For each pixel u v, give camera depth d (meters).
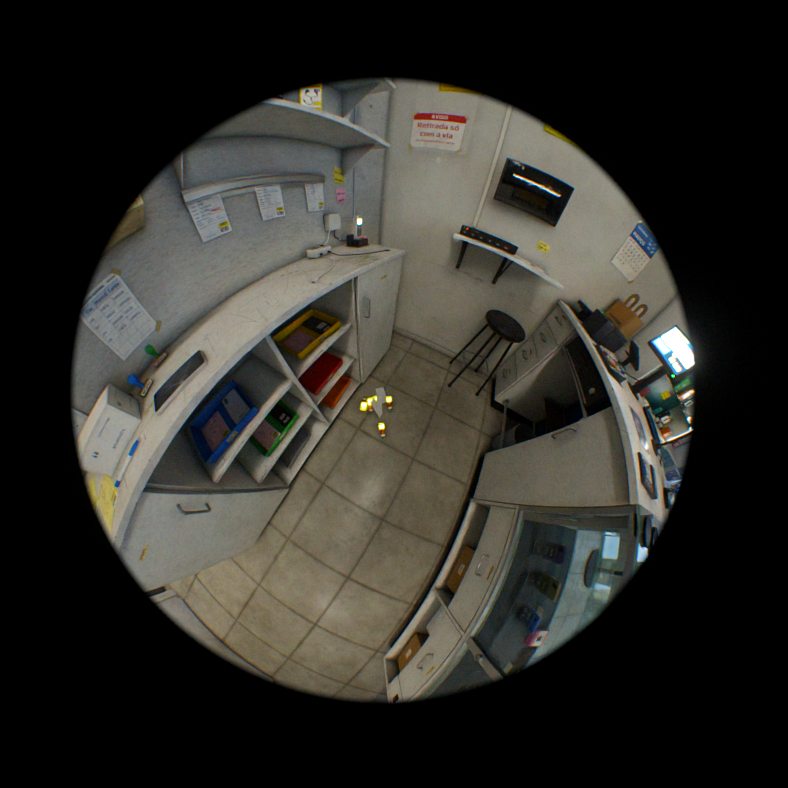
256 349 0.479
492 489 0.682
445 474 0.974
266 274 0.473
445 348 1.494
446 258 0.867
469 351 1.269
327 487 0.886
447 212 0.626
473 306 1.039
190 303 0.280
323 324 0.684
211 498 0.286
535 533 0.390
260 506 0.546
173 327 0.259
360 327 0.739
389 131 0.300
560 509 0.288
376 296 0.719
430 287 1.099
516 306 0.851
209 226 0.201
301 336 0.648
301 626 0.370
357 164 0.398
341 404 1.074
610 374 0.287
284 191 0.302
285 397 0.776
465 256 0.795
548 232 0.419
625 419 0.191
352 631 0.396
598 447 0.257
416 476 0.962
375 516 0.820
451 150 0.319
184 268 0.213
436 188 0.531
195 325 0.309
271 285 0.415
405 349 1.532
